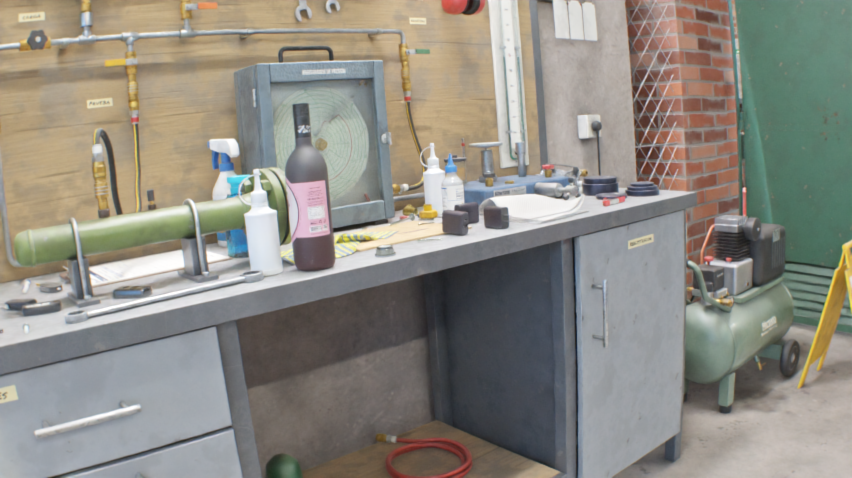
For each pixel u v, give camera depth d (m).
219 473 1.089
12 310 1.051
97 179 1.094
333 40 1.786
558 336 1.659
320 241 1.205
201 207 1.211
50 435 0.905
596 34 2.427
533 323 1.774
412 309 2.072
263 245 1.192
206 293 1.097
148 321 0.984
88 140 1.411
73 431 0.928
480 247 1.397
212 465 1.080
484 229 1.530
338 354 1.919
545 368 1.764
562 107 2.422
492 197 1.785
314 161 1.187
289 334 1.816
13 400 0.867
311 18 1.737
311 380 1.870
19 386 0.873
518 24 2.192
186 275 1.227
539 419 1.811
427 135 2.011
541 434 1.813
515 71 2.194
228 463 1.099
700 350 2.300
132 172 1.485
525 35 2.233
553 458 1.790
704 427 2.275
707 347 2.281
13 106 1.292
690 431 2.261
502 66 2.161
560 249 1.611
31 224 1.344
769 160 3.215
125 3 1.426
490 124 2.165
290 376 1.827
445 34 2.021
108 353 0.960
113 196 1.194
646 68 3.052
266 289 1.107
